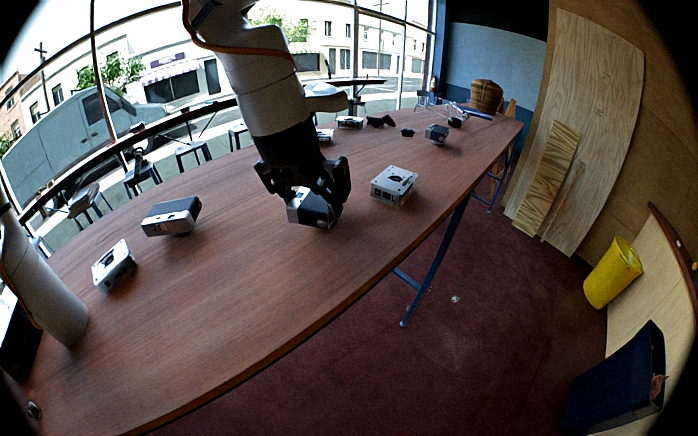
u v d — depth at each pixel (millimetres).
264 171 298
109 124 1201
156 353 183
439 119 1005
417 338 1183
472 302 1340
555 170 1433
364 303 1389
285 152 224
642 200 681
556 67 1008
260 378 986
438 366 1030
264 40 139
